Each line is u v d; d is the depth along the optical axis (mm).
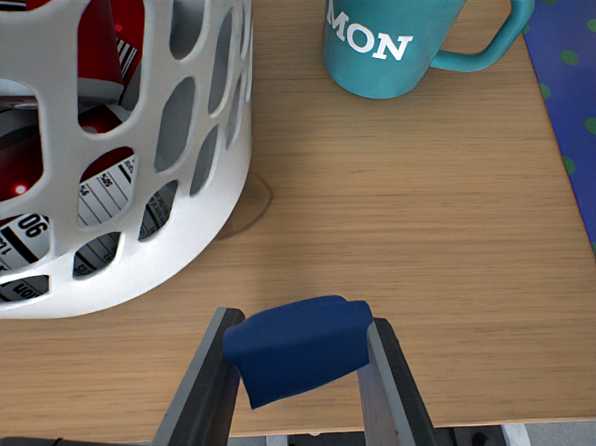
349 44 220
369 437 99
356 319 96
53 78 60
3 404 189
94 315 204
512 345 204
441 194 234
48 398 190
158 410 189
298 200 230
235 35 111
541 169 242
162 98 87
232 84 123
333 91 259
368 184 235
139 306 206
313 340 94
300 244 221
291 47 272
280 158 240
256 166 238
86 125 164
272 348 93
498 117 255
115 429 186
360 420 190
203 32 90
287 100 256
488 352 203
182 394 81
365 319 96
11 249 144
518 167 242
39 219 148
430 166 241
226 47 223
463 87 263
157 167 169
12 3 120
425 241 223
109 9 154
